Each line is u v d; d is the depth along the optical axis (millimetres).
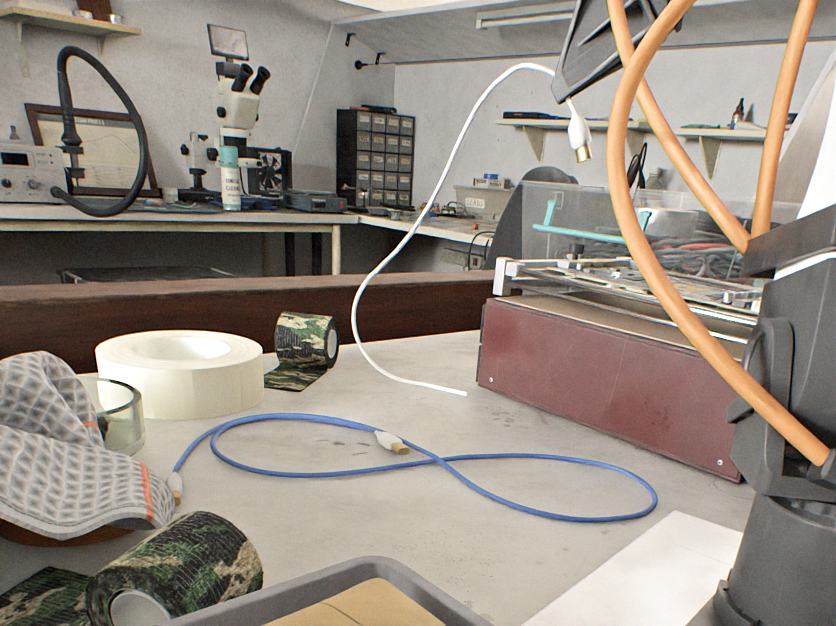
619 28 332
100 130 2480
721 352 253
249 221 2352
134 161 2556
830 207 240
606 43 498
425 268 3284
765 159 296
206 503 425
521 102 2652
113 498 331
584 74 509
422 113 3046
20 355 382
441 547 398
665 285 256
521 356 634
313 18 2828
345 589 297
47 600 322
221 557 287
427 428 575
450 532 416
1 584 334
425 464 502
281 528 404
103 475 351
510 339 639
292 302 840
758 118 2054
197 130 2711
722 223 307
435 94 2962
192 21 2558
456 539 408
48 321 686
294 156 2960
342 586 295
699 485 510
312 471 480
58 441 350
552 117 2415
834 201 251
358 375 699
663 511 465
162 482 372
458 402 645
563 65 511
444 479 485
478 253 3011
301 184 3028
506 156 2769
